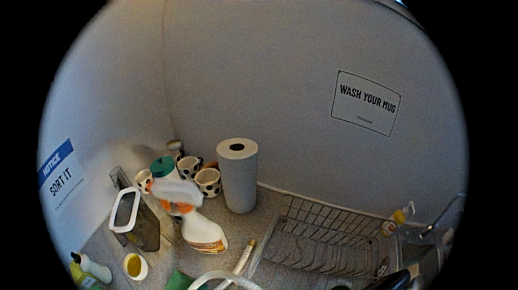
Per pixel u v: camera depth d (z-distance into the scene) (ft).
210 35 0.976
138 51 0.933
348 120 0.952
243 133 1.533
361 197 1.255
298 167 1.458
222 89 1.325
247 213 1.458
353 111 0.889
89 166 0.799
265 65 1.013
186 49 1.162
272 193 1.708
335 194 1.414
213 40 1.007
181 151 2.206
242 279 0.555
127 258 0.679
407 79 0.431
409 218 0.935
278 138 1.379
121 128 1.203
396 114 0.662
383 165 0.952
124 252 0.783
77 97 0.396
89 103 0.611
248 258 1.032
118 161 1.260
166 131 1.996
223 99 1.392
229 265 0.965
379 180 1.043
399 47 0.308
